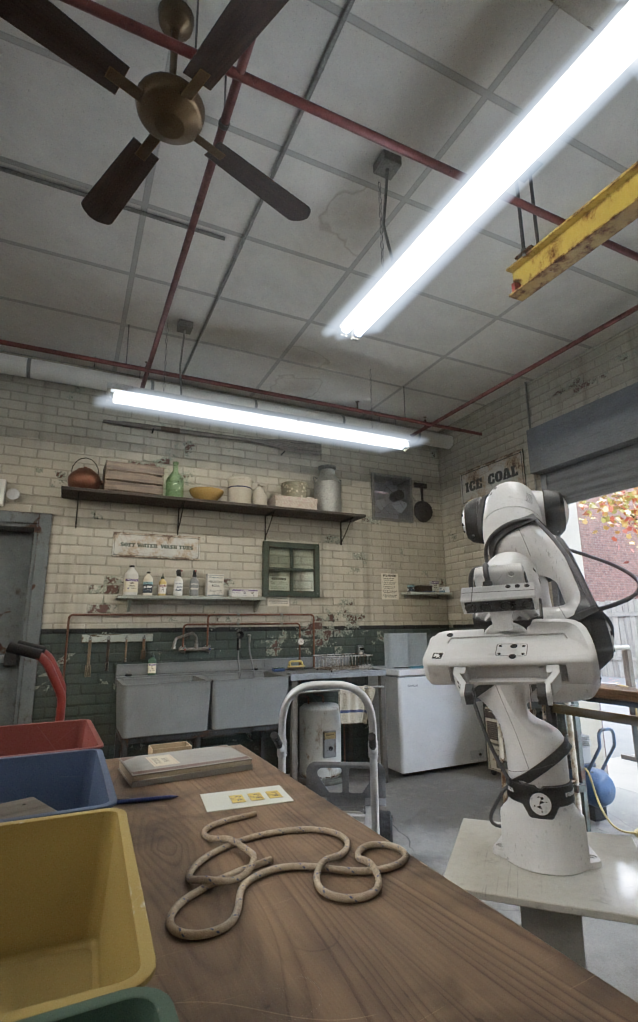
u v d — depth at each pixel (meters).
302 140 2.391
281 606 4.743
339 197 2.710
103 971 0.519
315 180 2.605
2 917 0.578
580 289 3.476
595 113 2.280
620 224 2.047
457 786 4.056
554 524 1.075
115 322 3.786
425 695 4.510
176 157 2.469
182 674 4.173
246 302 3.572
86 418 4.324
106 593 4.130
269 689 3.903
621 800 3.684
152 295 3.485
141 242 3.008
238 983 0.537
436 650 0.673
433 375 4.642
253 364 4.410
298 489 4.751
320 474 5.016
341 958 0.576
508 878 0.899
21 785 0.916
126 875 0.478
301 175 2.576
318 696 4.729
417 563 5.494
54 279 3.315
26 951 0.578
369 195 2.699
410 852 2.880
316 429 4.098
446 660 0.648
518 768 0.980
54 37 1.557
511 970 0.552
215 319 3.764
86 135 2.355
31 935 0.584
